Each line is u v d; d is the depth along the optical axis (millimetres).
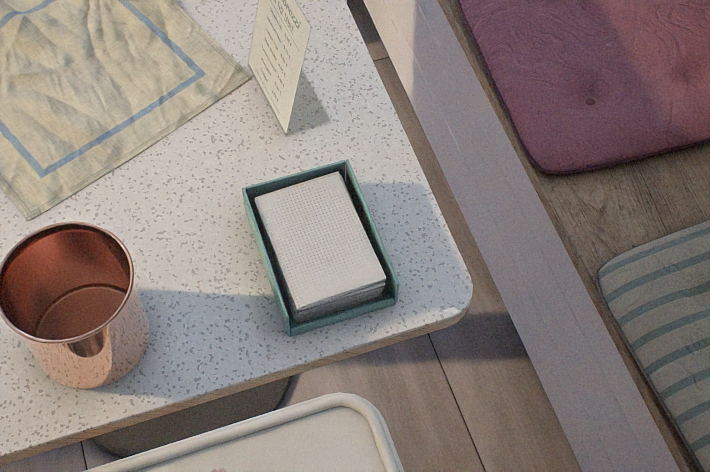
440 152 1808
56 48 1087
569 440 1565
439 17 1603
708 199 1352
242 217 983
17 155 1015
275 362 905
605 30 1446
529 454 1633
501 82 1416
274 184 959
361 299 927
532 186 1416
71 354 824
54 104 1048
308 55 1088
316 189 956
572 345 1438
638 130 1360
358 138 1033
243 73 1073
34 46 1086
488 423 1659
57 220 979
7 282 835
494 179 1564
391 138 1033
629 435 1327
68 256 888
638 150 1361
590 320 1347
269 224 936
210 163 1015
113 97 1054
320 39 1100
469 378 1699
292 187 960
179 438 1620
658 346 1200
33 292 890
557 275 1418
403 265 958
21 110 1043
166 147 1024
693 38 1438
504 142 1475
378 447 833
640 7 1469
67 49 1087
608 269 1264
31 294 888
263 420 840
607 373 1341
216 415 1639
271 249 950
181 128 1037
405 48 1839
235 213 985
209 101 1053
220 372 900
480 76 1466
